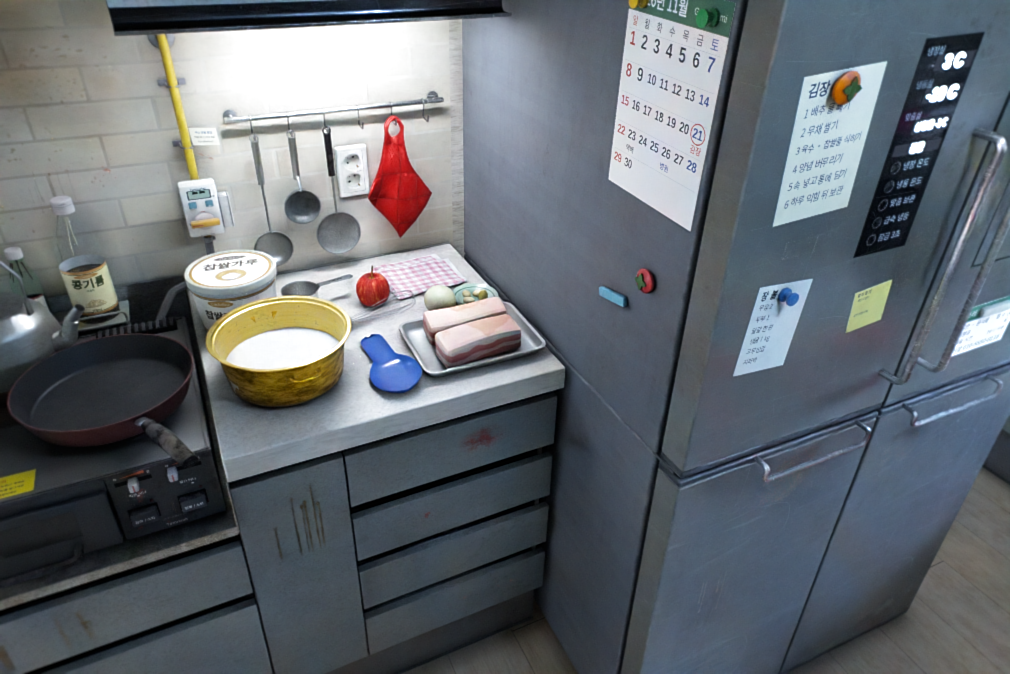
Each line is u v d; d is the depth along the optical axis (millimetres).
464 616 1703
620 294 1178
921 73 910
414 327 1498
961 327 1187
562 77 1208
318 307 1391
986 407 1498
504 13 1286
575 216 1268
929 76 919
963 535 2194
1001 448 2380
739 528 1308
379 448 1321
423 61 1604
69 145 1392
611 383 1280
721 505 1239
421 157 1717
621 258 1161
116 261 1536
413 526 1468
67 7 1287
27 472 1139
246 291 1400
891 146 955
